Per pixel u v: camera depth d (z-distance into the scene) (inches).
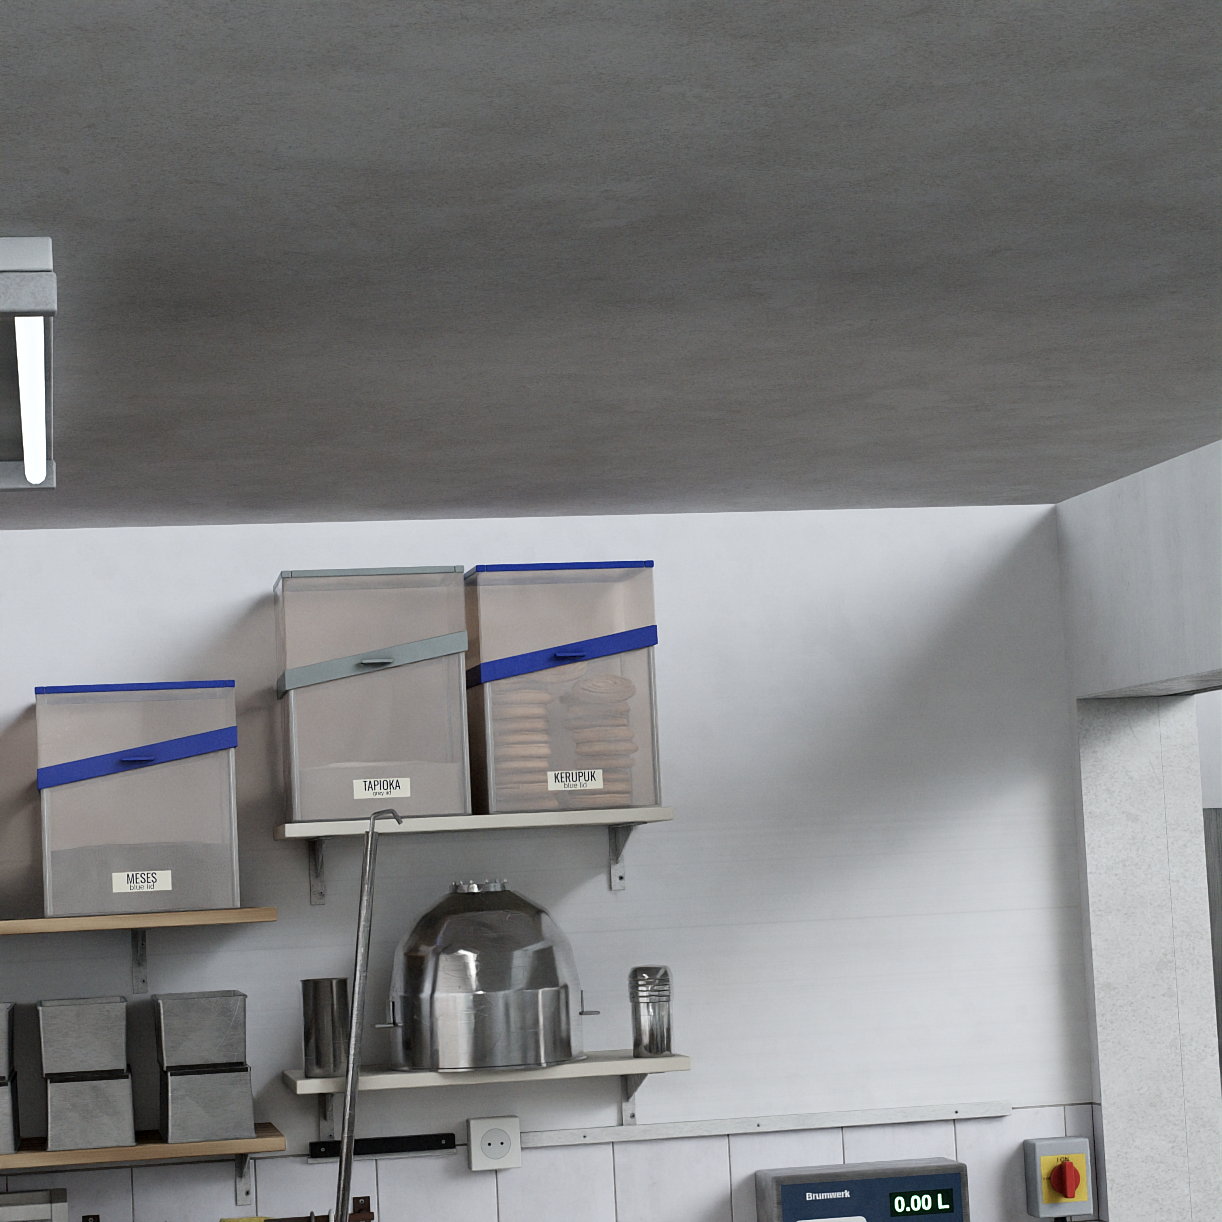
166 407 145.27
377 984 192.32
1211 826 203.14
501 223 107.82
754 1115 196.17
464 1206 191.81
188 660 192.09
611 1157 193.94
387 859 193.25
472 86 88.92
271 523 193.86
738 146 97.96
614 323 128.68
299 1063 190.87
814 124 95.52
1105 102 94.50
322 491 179.24
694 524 199.40
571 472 176.12
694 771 197.71
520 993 181.31
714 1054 196.07
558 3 80.84
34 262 105.86
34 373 119.34
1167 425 168.44
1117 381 151.56
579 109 92.21
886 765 200.27
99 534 191.81
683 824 197.21
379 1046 191.95
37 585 190.74
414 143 95.47
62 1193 182.30
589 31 83.69
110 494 175.98
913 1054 198.63
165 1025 178.28
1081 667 200.29
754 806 198.25
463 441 161.44
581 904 195.38
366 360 134.86
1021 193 107.03
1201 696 259.14
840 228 111.49
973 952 200.12
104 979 189.07
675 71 88.34
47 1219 176.69
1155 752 201.73
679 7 81.77
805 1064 197.16
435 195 102.89
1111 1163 198.26
